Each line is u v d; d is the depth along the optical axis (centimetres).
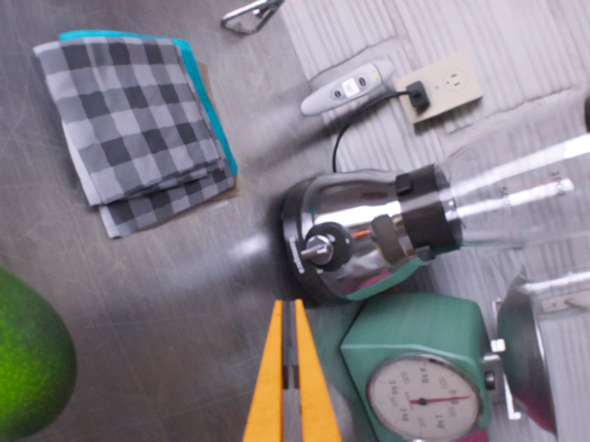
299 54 62.5
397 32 54.8
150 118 29.1
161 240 28.9
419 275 62.3
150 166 27.9
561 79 44.9
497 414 60.9
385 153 60.0
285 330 11.6
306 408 8.4
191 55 36.5
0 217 19.2
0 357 12.3
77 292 22.1
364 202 38.0
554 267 51.3
